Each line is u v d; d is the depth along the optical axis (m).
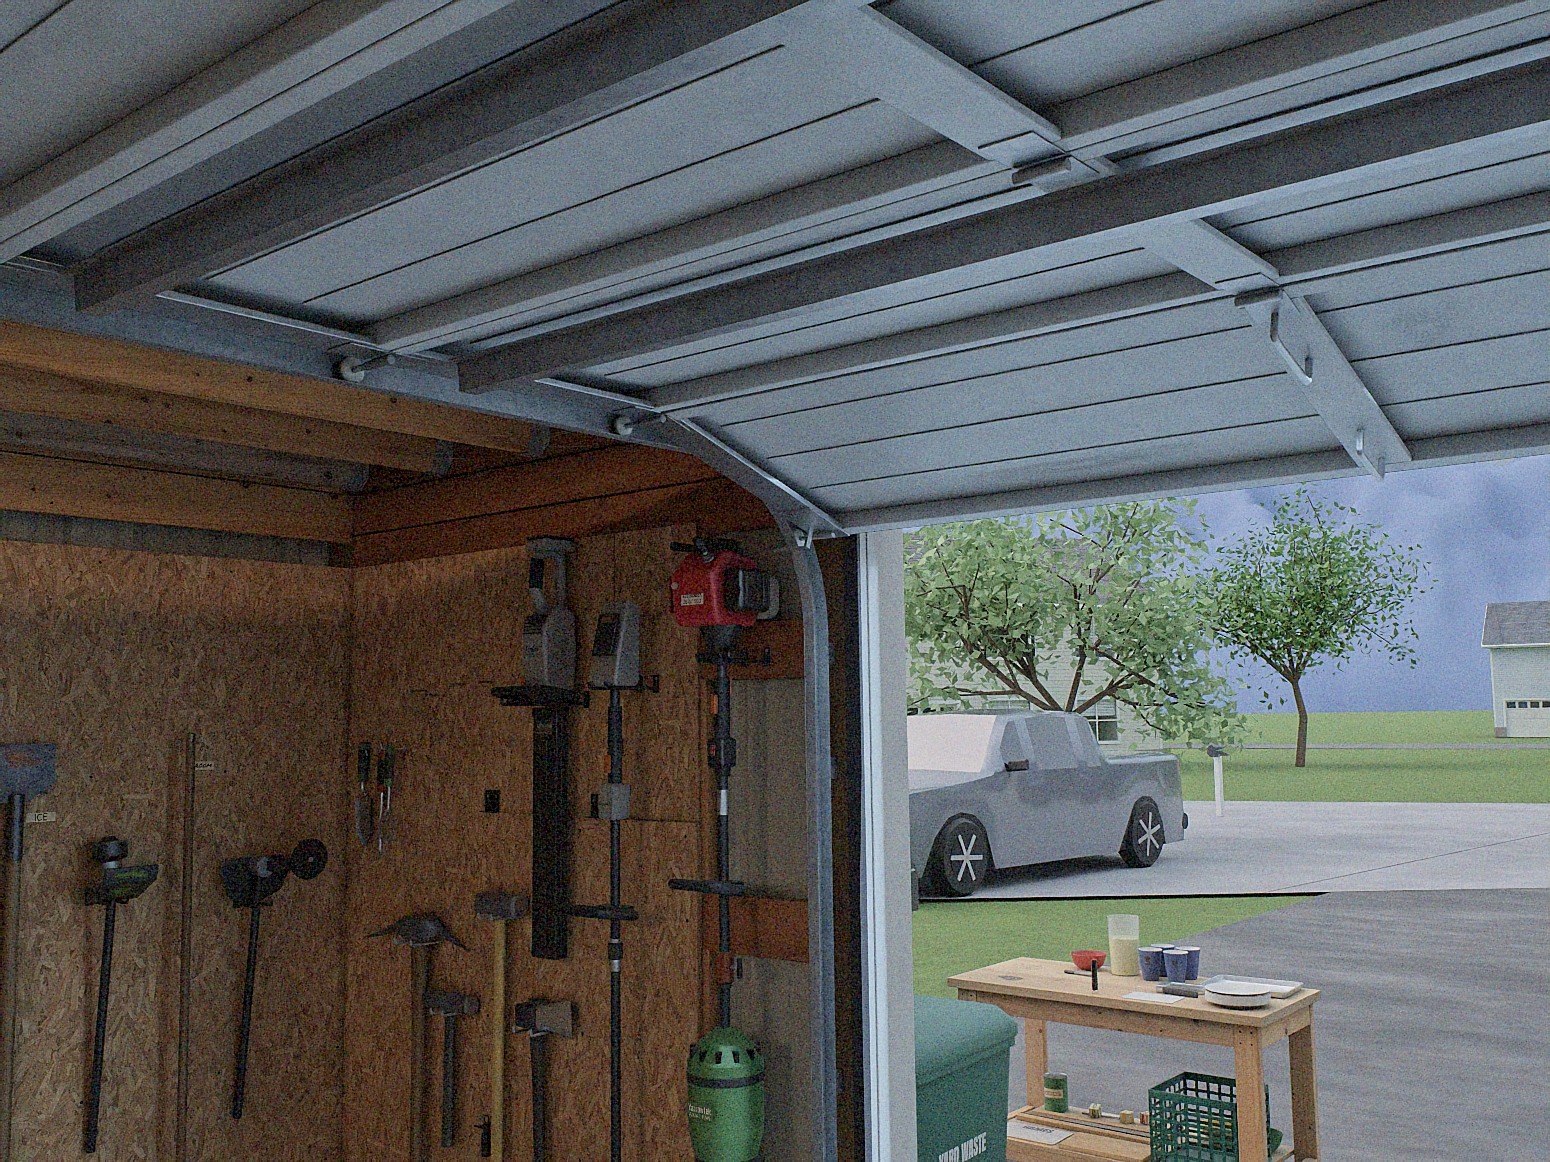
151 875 3.742
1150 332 2.194
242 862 4.087
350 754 4.446
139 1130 3.859
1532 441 2.227
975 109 1.365
